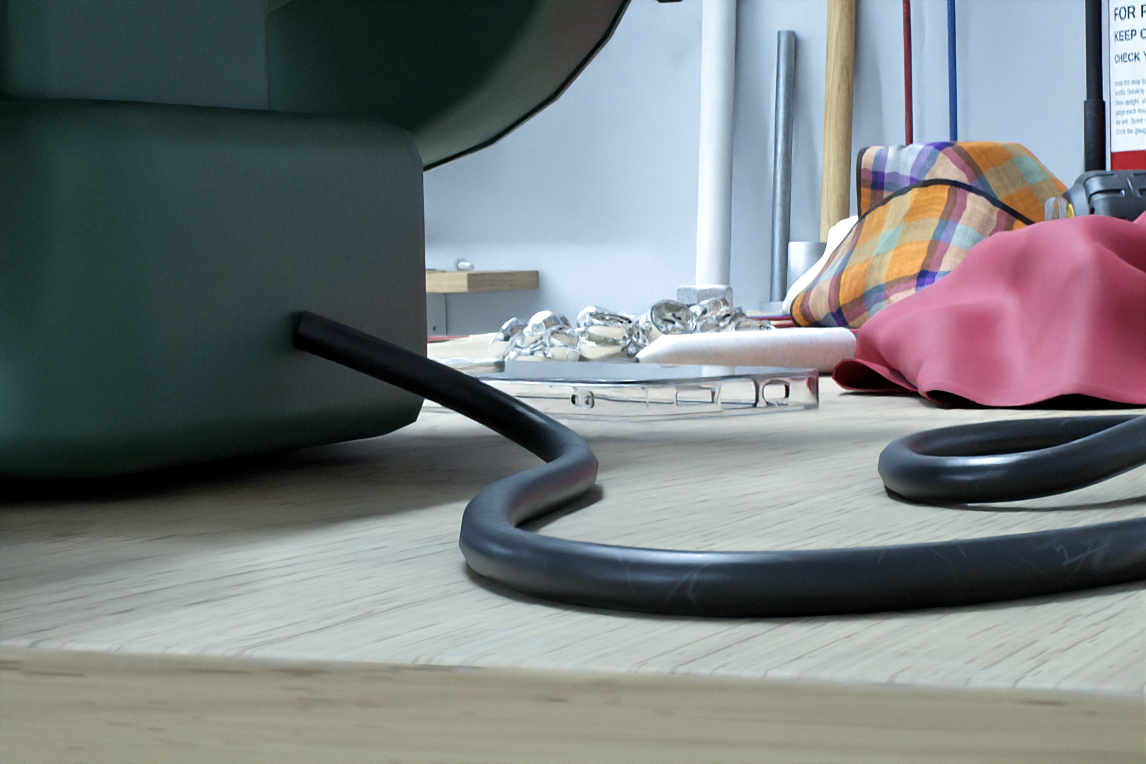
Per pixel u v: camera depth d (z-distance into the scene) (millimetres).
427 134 722
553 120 2986
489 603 381
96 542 472
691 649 334
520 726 326
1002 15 2796
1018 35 2791
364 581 409
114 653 347
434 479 585
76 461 537
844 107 2818
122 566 435
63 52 570
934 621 353
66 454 536
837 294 1445
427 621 364
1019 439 602
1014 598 373
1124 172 1063
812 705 312
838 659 323
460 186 3031
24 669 351
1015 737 304
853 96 2859
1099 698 300
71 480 602
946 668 315
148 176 542
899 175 1450
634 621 360
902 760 309
